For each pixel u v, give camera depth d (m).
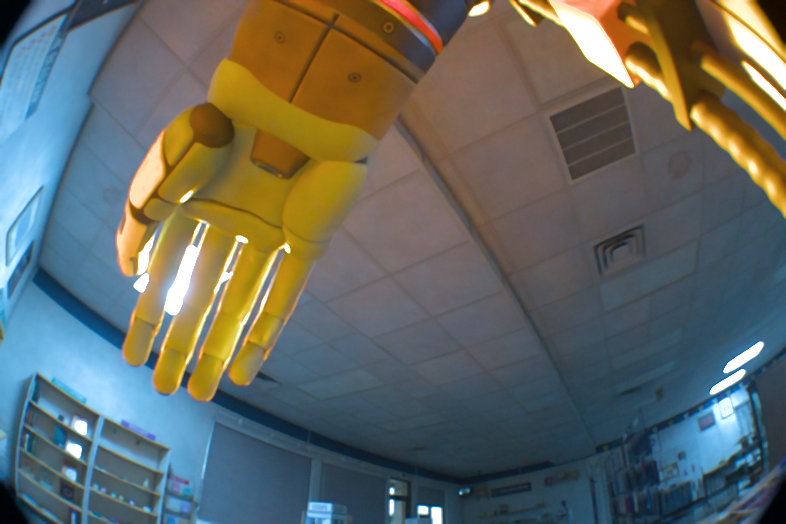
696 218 2.279
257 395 4.852
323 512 2.938
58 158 1.621
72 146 1.779
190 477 3.682
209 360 0.152
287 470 5.220
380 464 7.268
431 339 3.136
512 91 1.728
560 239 2.518
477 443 6.671
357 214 2.120
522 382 3.894
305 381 4.352
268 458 5.028
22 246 1.789
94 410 2.748
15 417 1.800
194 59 1.367
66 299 3.101
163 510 3.039
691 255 2.617
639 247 2.572
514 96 1.749
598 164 2.038
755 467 2.208
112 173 2.038
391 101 0.097
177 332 0.153
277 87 0.090
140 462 3.159
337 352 3.754
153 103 1.512
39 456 1.885
